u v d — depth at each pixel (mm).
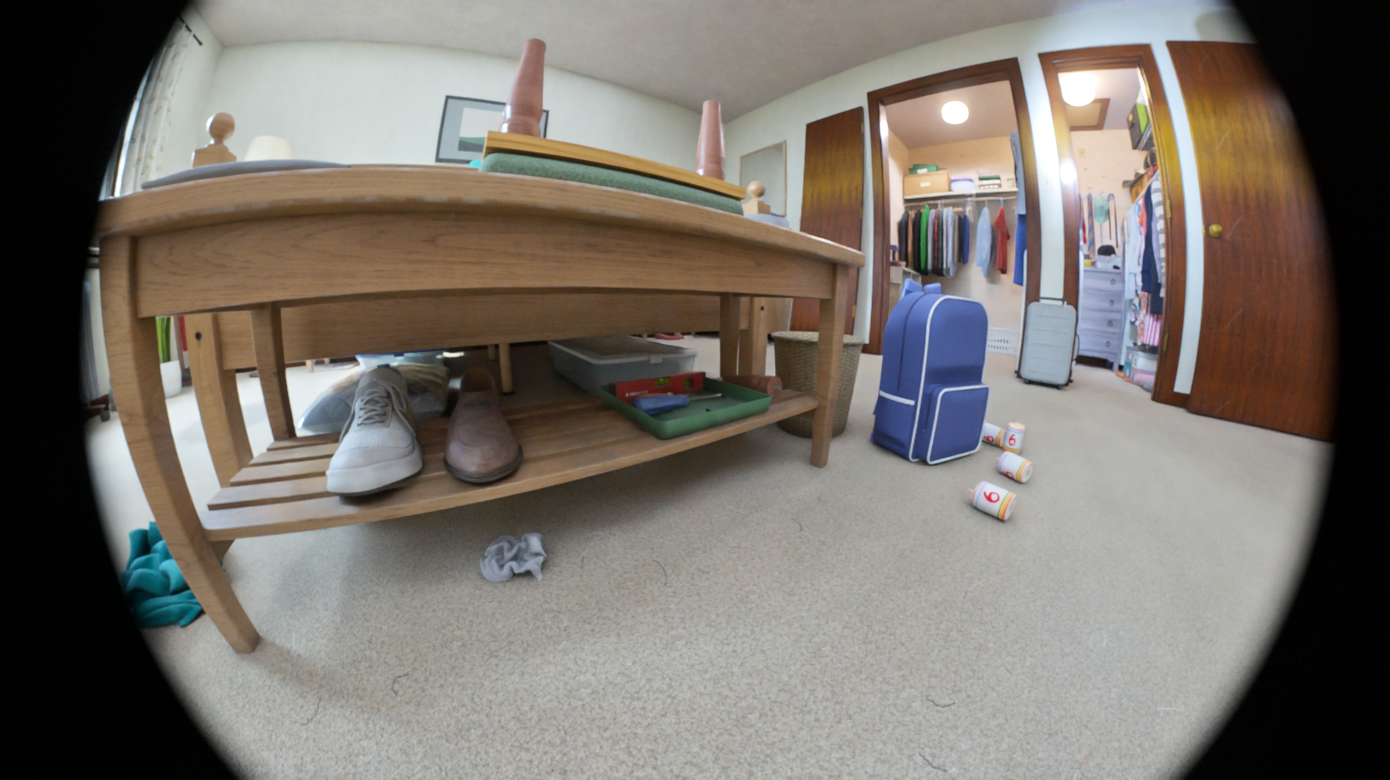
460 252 257
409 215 220
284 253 151
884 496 576
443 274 250
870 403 1191
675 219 359
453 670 206
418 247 231
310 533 299
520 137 291
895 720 184
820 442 698
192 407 492
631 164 378
